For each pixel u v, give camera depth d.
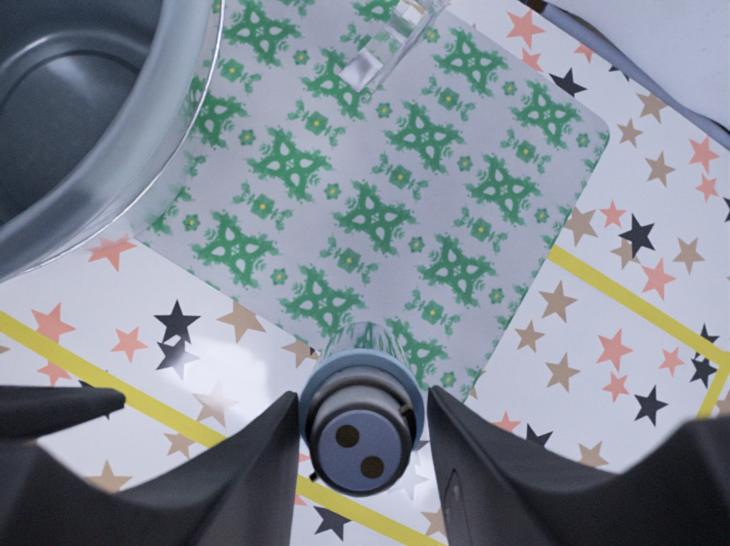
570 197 0.539
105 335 0.473
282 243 0.496
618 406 0.545
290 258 0.496
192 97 0.408
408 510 0.509
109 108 0.471
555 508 0.060
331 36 0.508
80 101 0.467
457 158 0.523
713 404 0.562
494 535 0.083
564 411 0.536
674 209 0.562
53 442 0.463
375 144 0.511
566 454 0.535
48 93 0.463
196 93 0.488
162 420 0.478
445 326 0.516
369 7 0.515
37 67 0.462
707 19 0.448
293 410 0.135
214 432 0.485
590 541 0.051
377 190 0.510
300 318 0.496
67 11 0.449
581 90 0.549
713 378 0.563
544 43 0.545
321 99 0.505
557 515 0.059
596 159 0.545
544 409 0.532
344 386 0.132
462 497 0.105
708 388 0.562
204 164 0.487
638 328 0.551
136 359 0.477
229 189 0.490
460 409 0.118
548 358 0.534
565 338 0.538
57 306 0.468
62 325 0.468
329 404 0.123
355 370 0.138
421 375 0.511
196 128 0.464
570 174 0.540
